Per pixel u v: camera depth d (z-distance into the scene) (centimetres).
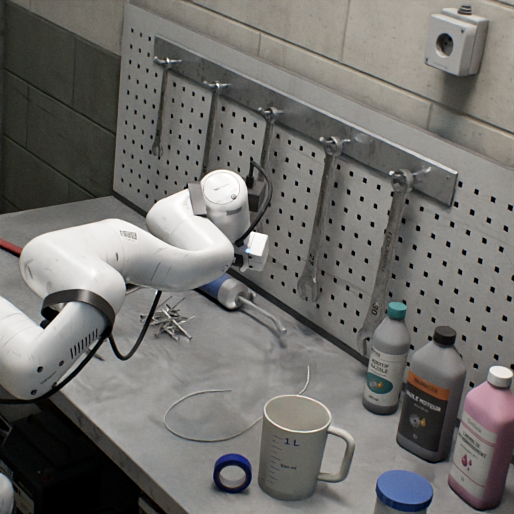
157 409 202.1
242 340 228.9
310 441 177.0
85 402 201.4
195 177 262.6
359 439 200.7
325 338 233.4
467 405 183.6
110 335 142.6
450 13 190.8
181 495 180.0
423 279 208.0
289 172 232.9
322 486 186.6
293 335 233.4
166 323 227.0
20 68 322.8
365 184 215.7
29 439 276.8
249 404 207.1
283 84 229.6
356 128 214.1
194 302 241.8
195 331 230.1
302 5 224.2
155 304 157.4
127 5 269.6
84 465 271.8
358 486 187.7
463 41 186.5
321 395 212.9
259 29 235.9
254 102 237.0
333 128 219.2
